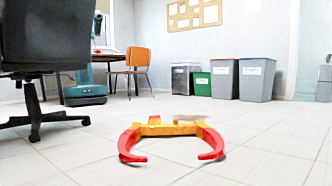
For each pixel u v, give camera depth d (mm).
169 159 743
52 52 887
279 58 2318
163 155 781
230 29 2563
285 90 2404
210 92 2705
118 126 1223
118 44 3524
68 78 2969
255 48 2456
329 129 1115
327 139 933
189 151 820
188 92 2910
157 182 579
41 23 782
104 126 1226
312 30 3093
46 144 894
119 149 713
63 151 811
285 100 2432
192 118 1425
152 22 3342
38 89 2745
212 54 2862
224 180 586
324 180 553
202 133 943
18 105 2349
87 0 921
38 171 623
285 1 2014
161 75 3601
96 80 3418
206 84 2690
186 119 1395
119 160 733
